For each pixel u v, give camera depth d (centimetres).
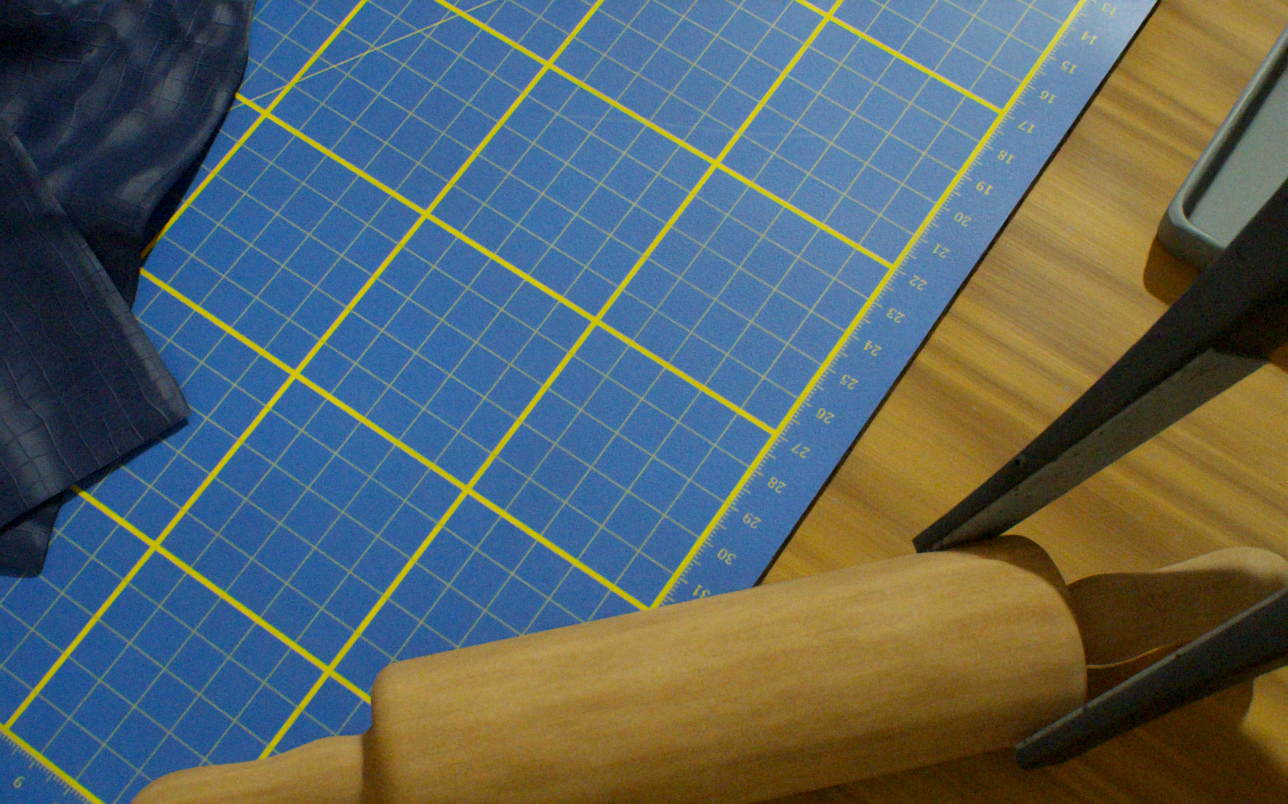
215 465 39.4
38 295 40.4
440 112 42.6
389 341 40.4
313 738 37.1
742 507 38.6
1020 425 39.4
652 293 40.6
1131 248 40.9
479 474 39.1
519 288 40.8
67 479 39.1
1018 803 36.3
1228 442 39.1
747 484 38.8
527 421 39.5
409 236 41.4
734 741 32.9
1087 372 39.8
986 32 42.8
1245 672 30.7
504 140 42.3
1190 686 30.9
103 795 36.8
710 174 41.7
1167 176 41.6
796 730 33.0
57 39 43.0
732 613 34.0
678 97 42.5
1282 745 36.6
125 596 38.4
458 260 41.1
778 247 40.9
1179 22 43.1
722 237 41.1
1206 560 35.5
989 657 33.3
